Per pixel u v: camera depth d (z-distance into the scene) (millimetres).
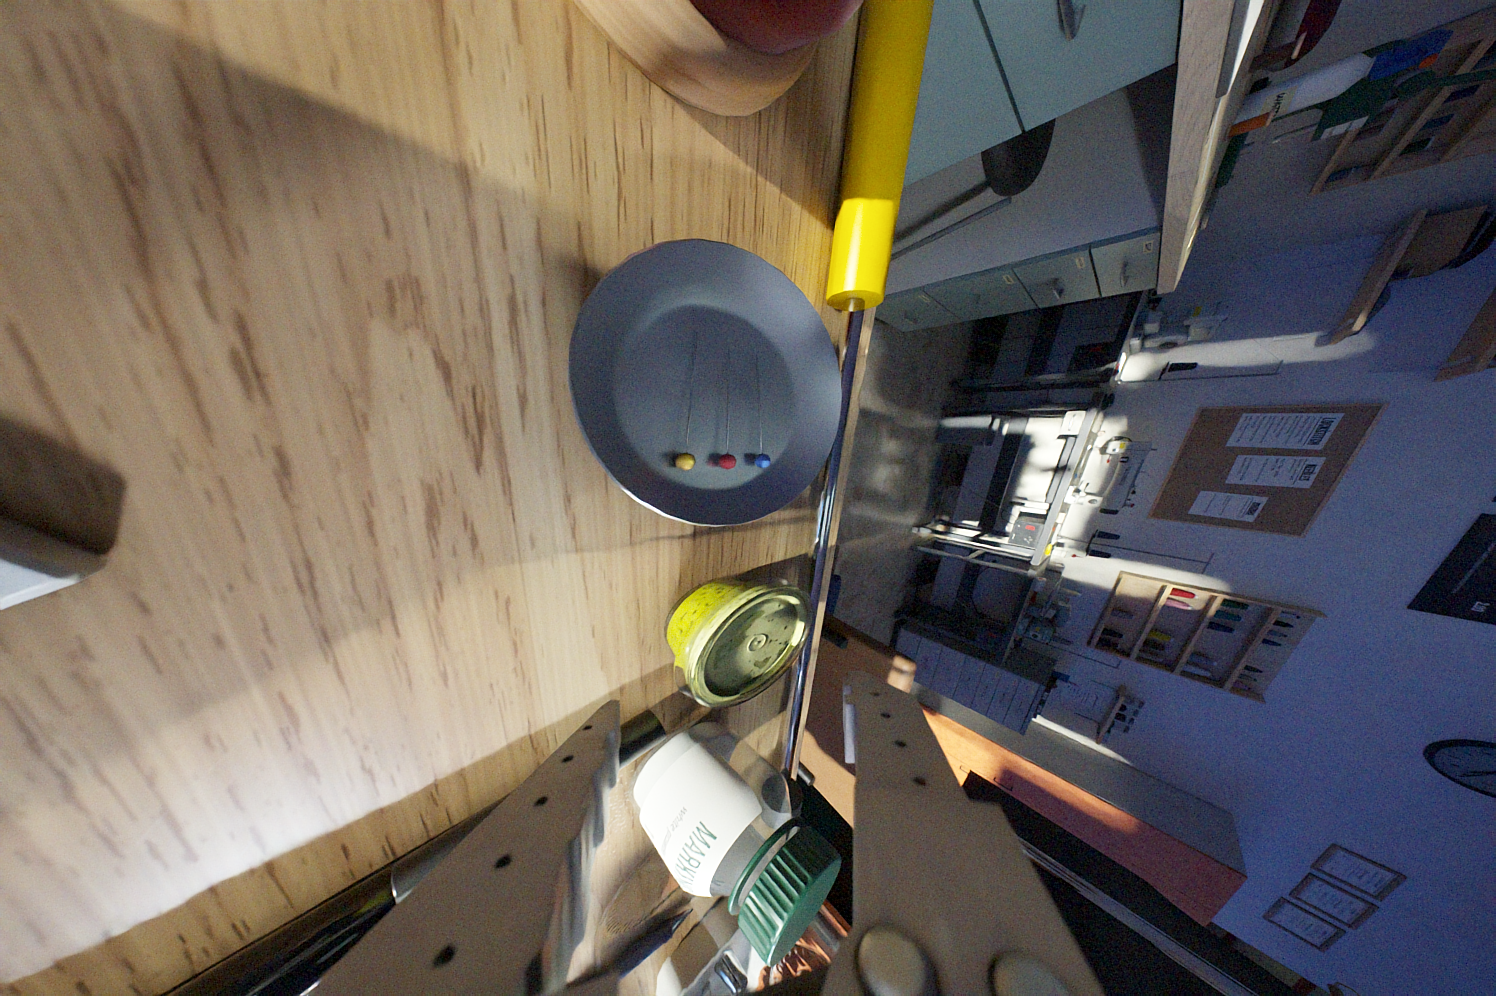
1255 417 1782
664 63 83
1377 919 1795
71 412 53
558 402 96
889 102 117
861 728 73
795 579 198
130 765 66
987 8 410
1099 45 441
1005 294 1154
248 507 67
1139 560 2171
